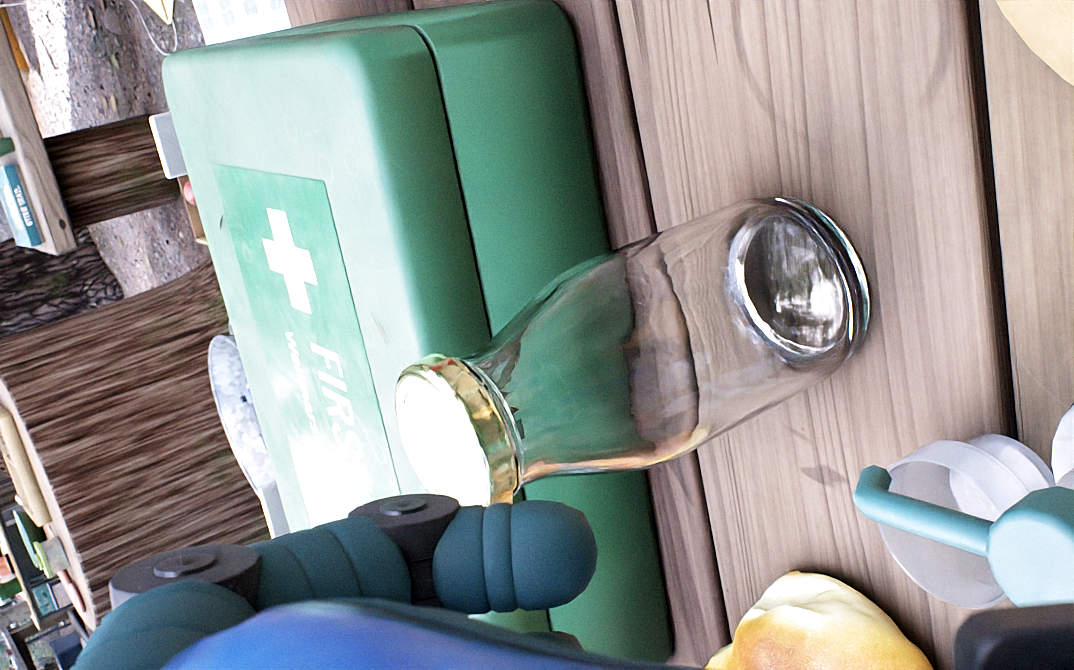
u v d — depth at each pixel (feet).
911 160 0.997
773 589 1.310
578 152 1.343
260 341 1.715
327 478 1.673
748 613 1.296
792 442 1.255
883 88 0.995
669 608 1.591
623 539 1.500
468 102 1.240
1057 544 0.624
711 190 1.224
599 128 1.349
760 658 1.225
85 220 11.422
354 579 0.419
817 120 1.069
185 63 1.575
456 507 0.457
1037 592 0.647
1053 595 0.638
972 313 0.999
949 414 1.059
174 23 10.288
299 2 1.909
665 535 1.535
